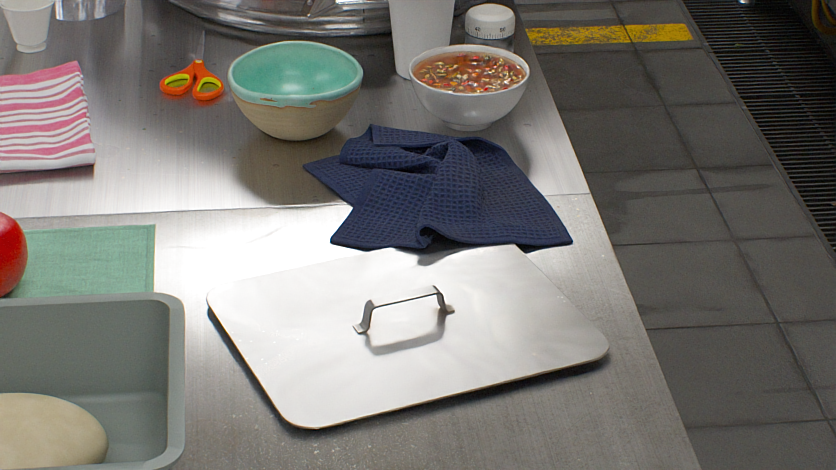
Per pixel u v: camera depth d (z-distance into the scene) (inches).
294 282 71.67
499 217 76.86
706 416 119.64
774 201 145.40
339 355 67.24
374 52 91.75
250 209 77.45
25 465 58.32
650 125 156.92
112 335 63.97
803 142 155.13
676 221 142.31
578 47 171.02
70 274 72.53
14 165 79.46
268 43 92.51
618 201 144.99
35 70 89.26
